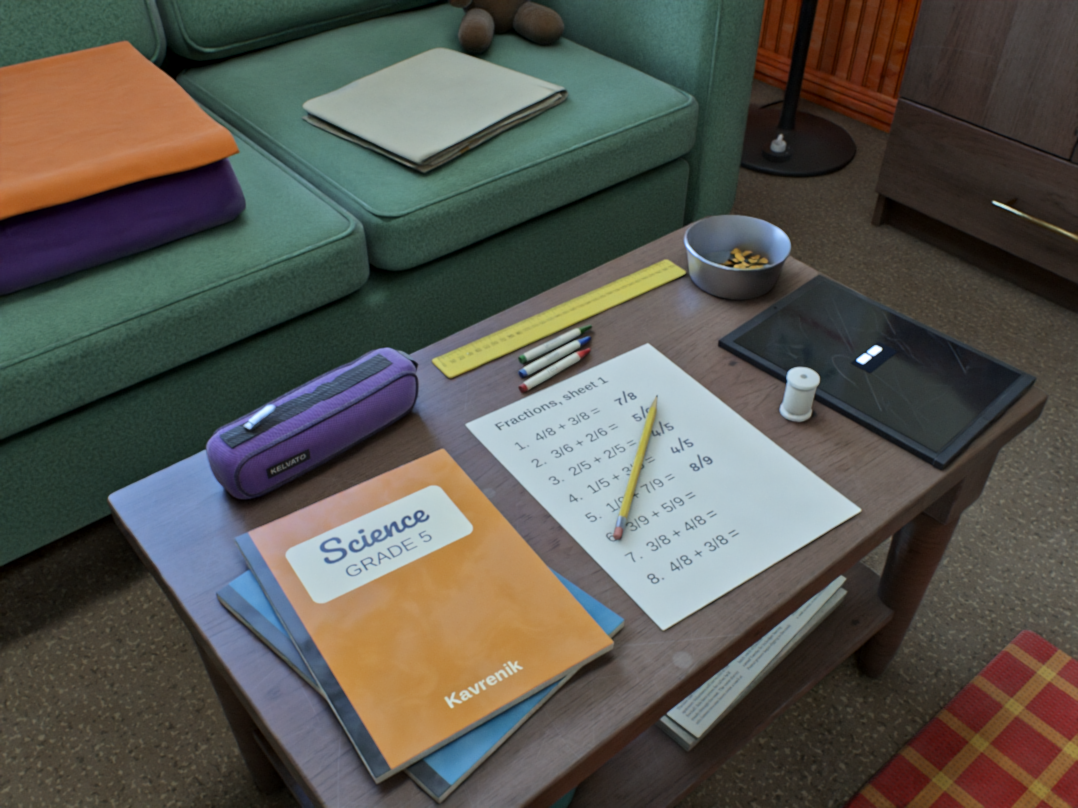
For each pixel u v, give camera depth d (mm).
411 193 1308
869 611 1153
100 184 1072
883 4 2300
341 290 1274
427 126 1379
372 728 669
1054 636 1299
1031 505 1476
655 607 765
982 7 1700
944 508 1020
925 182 1923
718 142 1645
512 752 674
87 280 1128
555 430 919
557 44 1672
